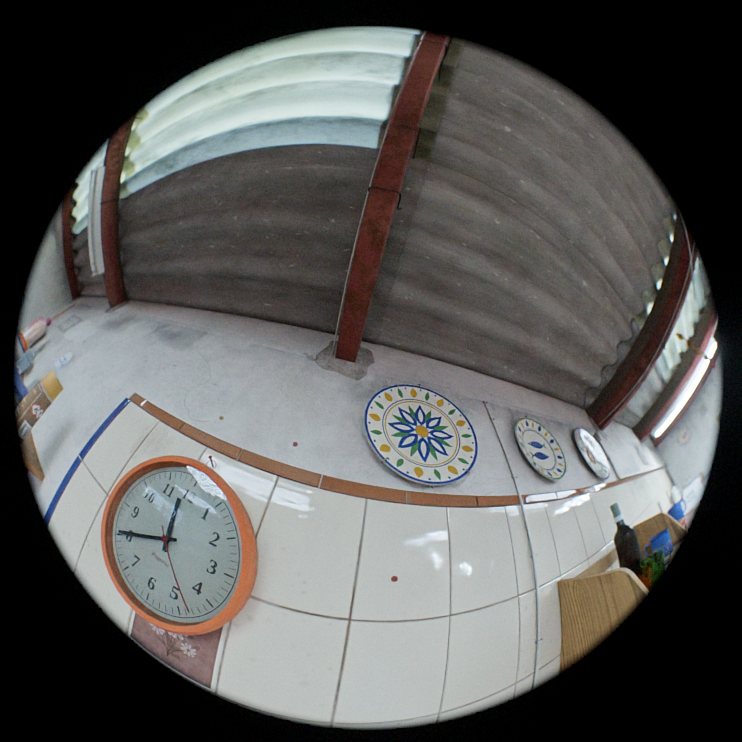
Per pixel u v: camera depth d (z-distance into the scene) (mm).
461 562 222
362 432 409
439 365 717
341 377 534
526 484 363
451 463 373
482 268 512
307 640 101
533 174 299
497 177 331
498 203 402
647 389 643
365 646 105
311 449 349
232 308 662
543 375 765
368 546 235
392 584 190
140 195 293
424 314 672
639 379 430
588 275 433
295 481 295
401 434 420
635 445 673
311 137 312
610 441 612
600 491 340
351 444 379
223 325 608
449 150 304
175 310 627
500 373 740
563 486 361
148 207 339
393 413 462
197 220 432
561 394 769
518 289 527
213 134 221
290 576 174
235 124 231
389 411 460
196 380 390
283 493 271
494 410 576
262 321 685
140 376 328
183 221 423
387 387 503
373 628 130
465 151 293
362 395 498
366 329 692
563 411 710
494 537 258
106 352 321
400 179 285
